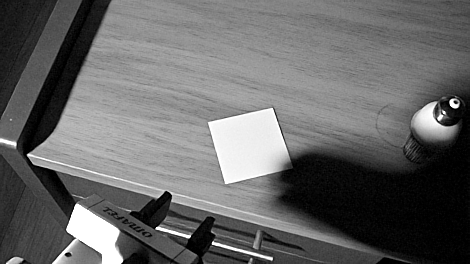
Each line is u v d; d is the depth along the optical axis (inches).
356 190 23.66
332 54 26.74
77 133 25.23
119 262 15.02
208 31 27.52
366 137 24.75
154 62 26.80
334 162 24.26
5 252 53.06
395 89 25.80
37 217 54.55
